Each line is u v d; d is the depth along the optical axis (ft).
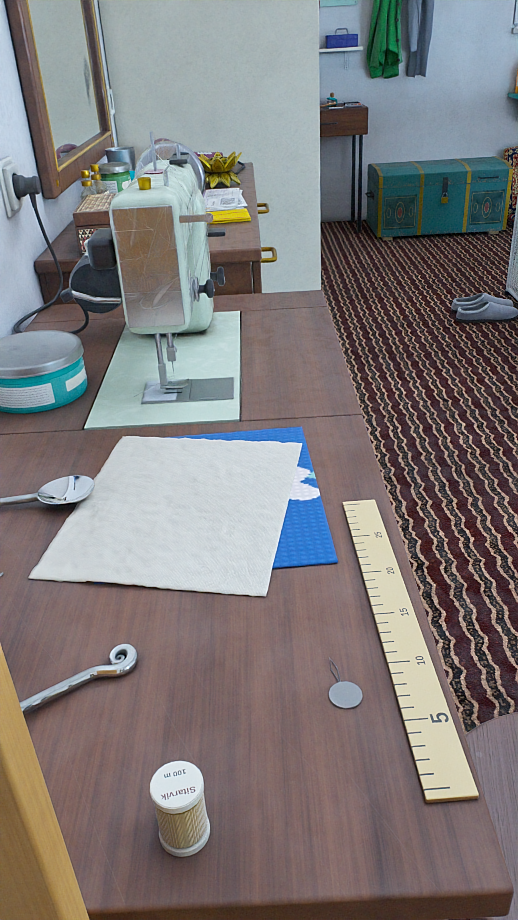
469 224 14.497
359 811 1.314
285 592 1.841
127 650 1.661
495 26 14.492
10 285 3.705
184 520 2.118
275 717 1.505
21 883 0.745
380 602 1.772
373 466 2.350
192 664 1.645
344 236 15.126
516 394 8.307
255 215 4.826
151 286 2.577
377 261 13.367
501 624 5.149
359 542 1.984
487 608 5.297
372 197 14.825
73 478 2.314
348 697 1.535
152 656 1.673
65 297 2.648
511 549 5.874
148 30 6.498
